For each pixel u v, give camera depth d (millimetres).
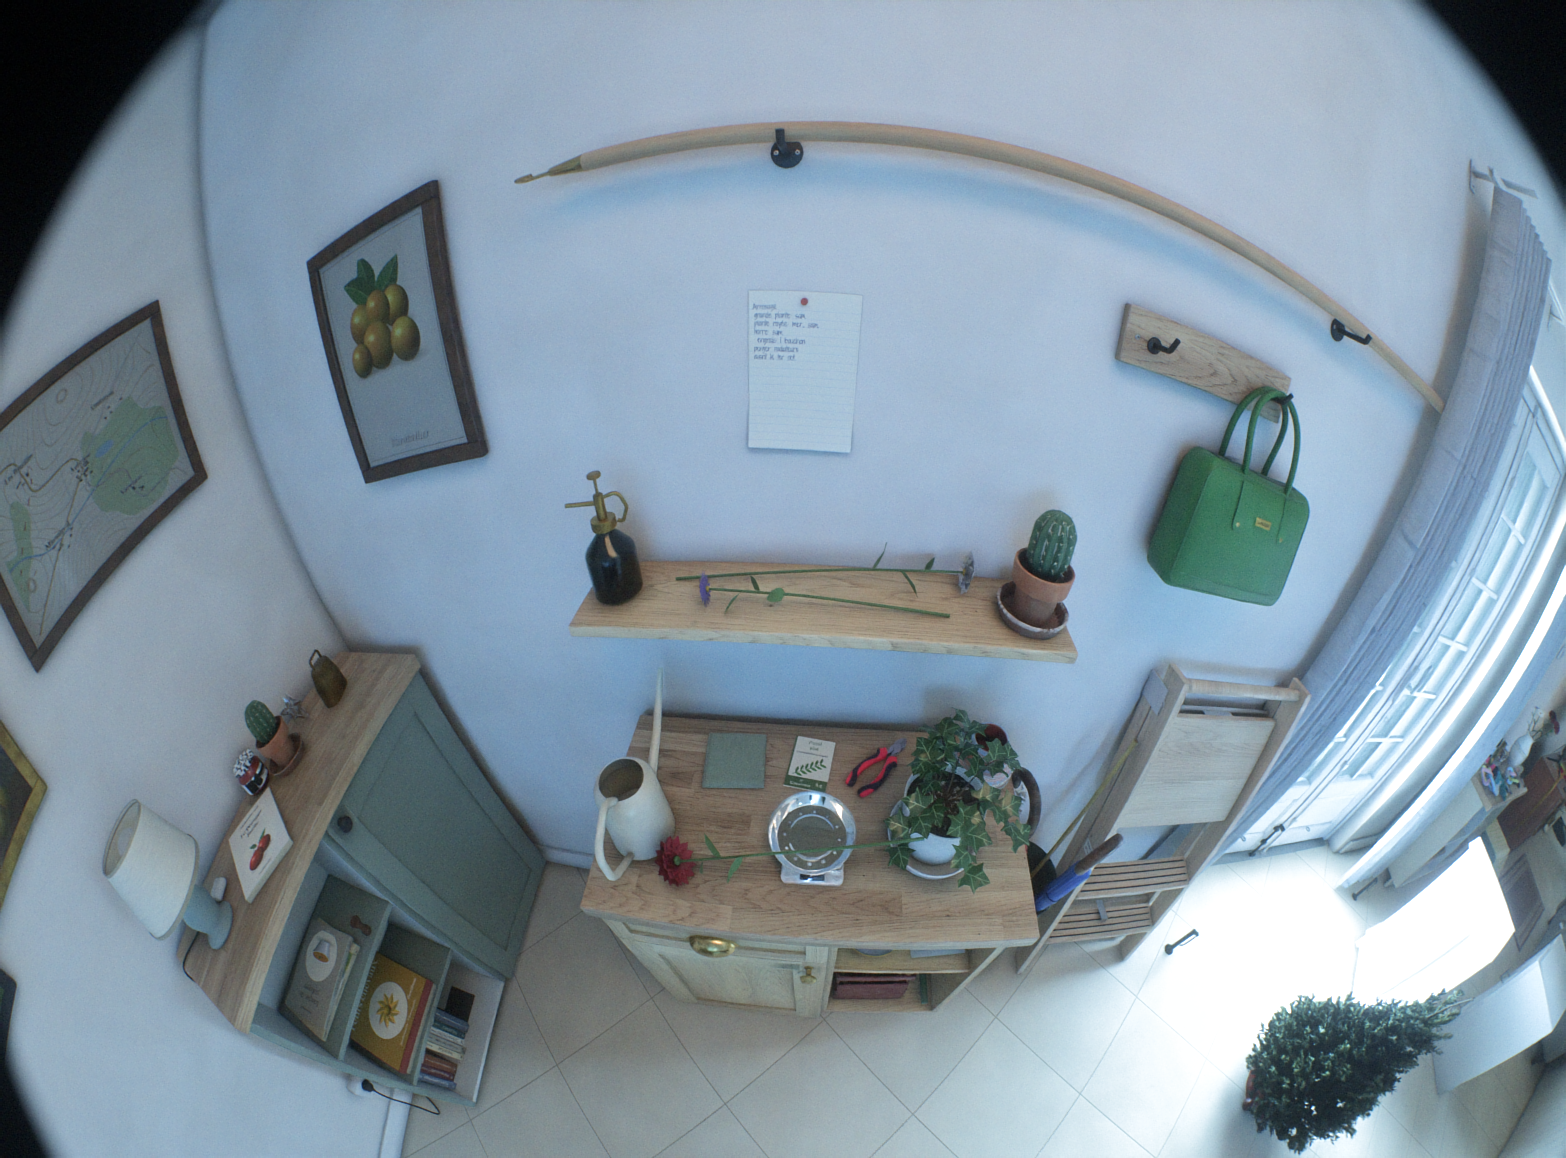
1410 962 795
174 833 340
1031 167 351
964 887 800
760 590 752
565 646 956
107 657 246
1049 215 416
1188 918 1505
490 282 483
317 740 753
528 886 1482
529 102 309
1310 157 207
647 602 732
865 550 780
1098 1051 1233
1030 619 690
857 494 716
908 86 327
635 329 555
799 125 344
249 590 639
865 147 389
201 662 510
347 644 989
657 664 975
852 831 840
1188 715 890
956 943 739
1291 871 1559
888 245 475
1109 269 445
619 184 415
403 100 239
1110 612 815
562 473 702
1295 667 844
